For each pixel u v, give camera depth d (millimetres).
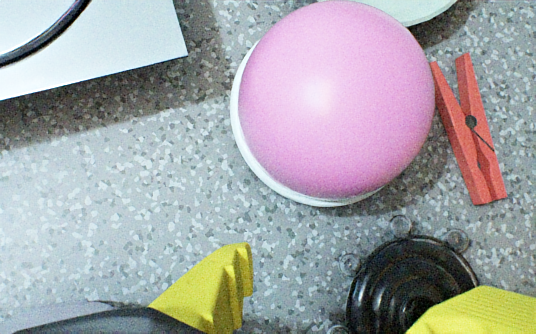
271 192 282
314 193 226
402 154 213
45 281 261
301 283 278
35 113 270
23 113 269
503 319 62
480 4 312
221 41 288
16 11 223
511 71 310
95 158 271
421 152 296
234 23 290
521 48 313
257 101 213
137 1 233
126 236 269
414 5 285
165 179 275
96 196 269
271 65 210
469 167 289
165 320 87
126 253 268
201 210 275
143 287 267
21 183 265
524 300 69
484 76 307
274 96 207
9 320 179
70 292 262
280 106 206
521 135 306
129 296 265
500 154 303
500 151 303
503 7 314
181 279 113
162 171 275
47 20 224
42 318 175
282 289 276
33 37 222
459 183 297
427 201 293
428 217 292
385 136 205
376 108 202
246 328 271
